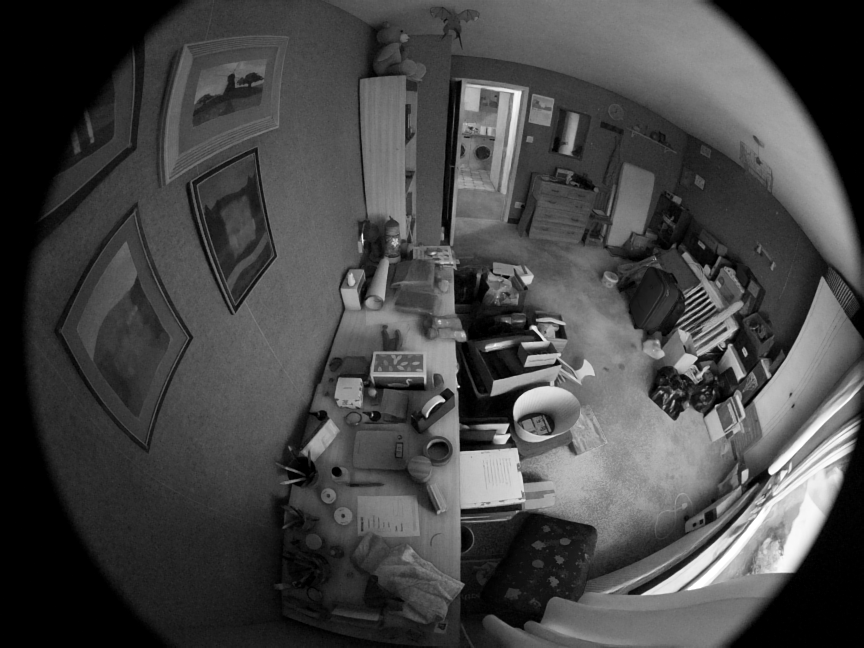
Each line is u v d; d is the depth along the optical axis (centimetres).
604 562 114.7
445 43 135.7
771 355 147.0
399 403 105.1
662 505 135.2
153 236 27.8
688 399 173.3
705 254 243.6
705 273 240.2
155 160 20.1
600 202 361.4
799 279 77.0
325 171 104.6
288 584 54.9
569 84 235.5
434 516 81.3
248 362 66.0
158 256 30.5
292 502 78.5
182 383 39.6
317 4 32.6
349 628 47.7
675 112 152.0
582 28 58.9
